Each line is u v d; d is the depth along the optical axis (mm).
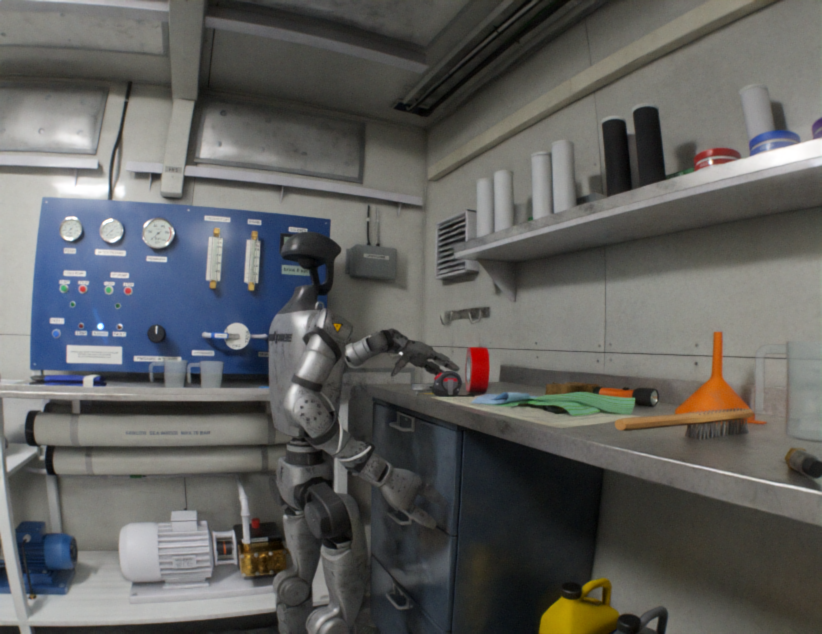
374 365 2176
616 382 1180
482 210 1484
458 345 1972
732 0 765
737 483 414
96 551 1590
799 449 404
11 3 947
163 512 1750
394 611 1265
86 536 1597
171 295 1544
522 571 1088
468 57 1513
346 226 2112
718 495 433
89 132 1580
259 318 1687
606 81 1186
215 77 1710
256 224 1676
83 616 1140
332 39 1403
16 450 1376
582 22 1266
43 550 1234
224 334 1522
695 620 886
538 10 1242
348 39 1457
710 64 886
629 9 1088
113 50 1394
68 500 1572
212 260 1590
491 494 1038
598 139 1252
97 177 1624
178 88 1607
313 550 1163
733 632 790
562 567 1152
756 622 746
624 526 1131
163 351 1533
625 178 967
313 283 1115
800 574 683
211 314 1609
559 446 678
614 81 1175
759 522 789
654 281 1091
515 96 1613
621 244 1191
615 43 1154
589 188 1296
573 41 1313
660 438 622
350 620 968
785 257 771
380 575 1370
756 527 793
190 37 1282
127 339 1476
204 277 1596
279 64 1651
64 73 1493
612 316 1221
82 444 1257
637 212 899
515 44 1489
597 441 616
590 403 907
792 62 700
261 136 1900
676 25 917
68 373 1590
